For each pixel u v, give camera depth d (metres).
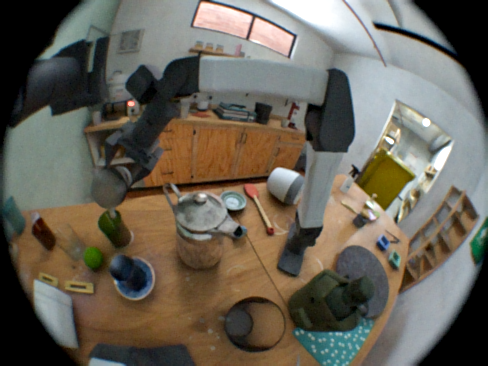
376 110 1.564
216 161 1.736
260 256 0.388
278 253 0.408
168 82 0.157
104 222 0.259
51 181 0.352
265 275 0.344
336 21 0.845
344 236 0.521
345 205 0.706
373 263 0.385
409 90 0.934
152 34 0.823
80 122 0.653
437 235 0.767
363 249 0.439
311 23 1.159
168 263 0.302
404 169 1.614
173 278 0.277
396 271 0.381
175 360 0.118
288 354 0.173
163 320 0.190
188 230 0.231
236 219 0.478
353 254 0.413
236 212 0.503
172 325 0.188
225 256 0.364
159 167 1.428
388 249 0.495
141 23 0.639
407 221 1.292
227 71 0.162
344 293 0.168
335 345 0.178
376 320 0.215
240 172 2.032
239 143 1.708
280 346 0.191
